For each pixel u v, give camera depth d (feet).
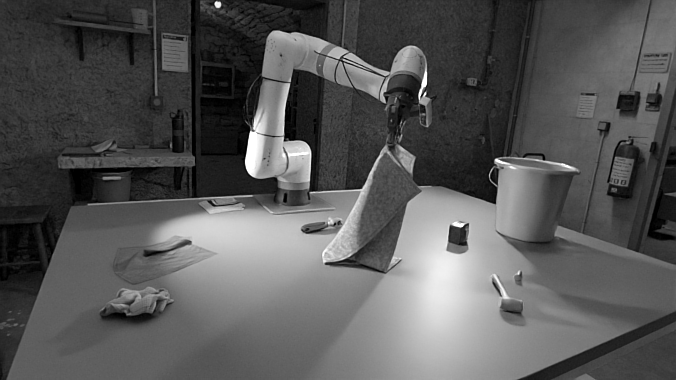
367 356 2.367
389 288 3.247
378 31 10.762
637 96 10.385
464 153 13.366
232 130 24.094
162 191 9.095
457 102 12.703
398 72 3.750
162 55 8.388
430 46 11.671
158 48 8.372
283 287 3.128
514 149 13.912
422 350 2.464
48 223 7.767
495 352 2.496
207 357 2.246
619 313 3.104
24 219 6.939
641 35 10.321
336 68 4.579
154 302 2.553
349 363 2.292
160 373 2.089
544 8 12.667
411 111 3.621
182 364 2.172
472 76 12.771
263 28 19.184
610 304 3.245
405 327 2.703
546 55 12.698
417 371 2.267
